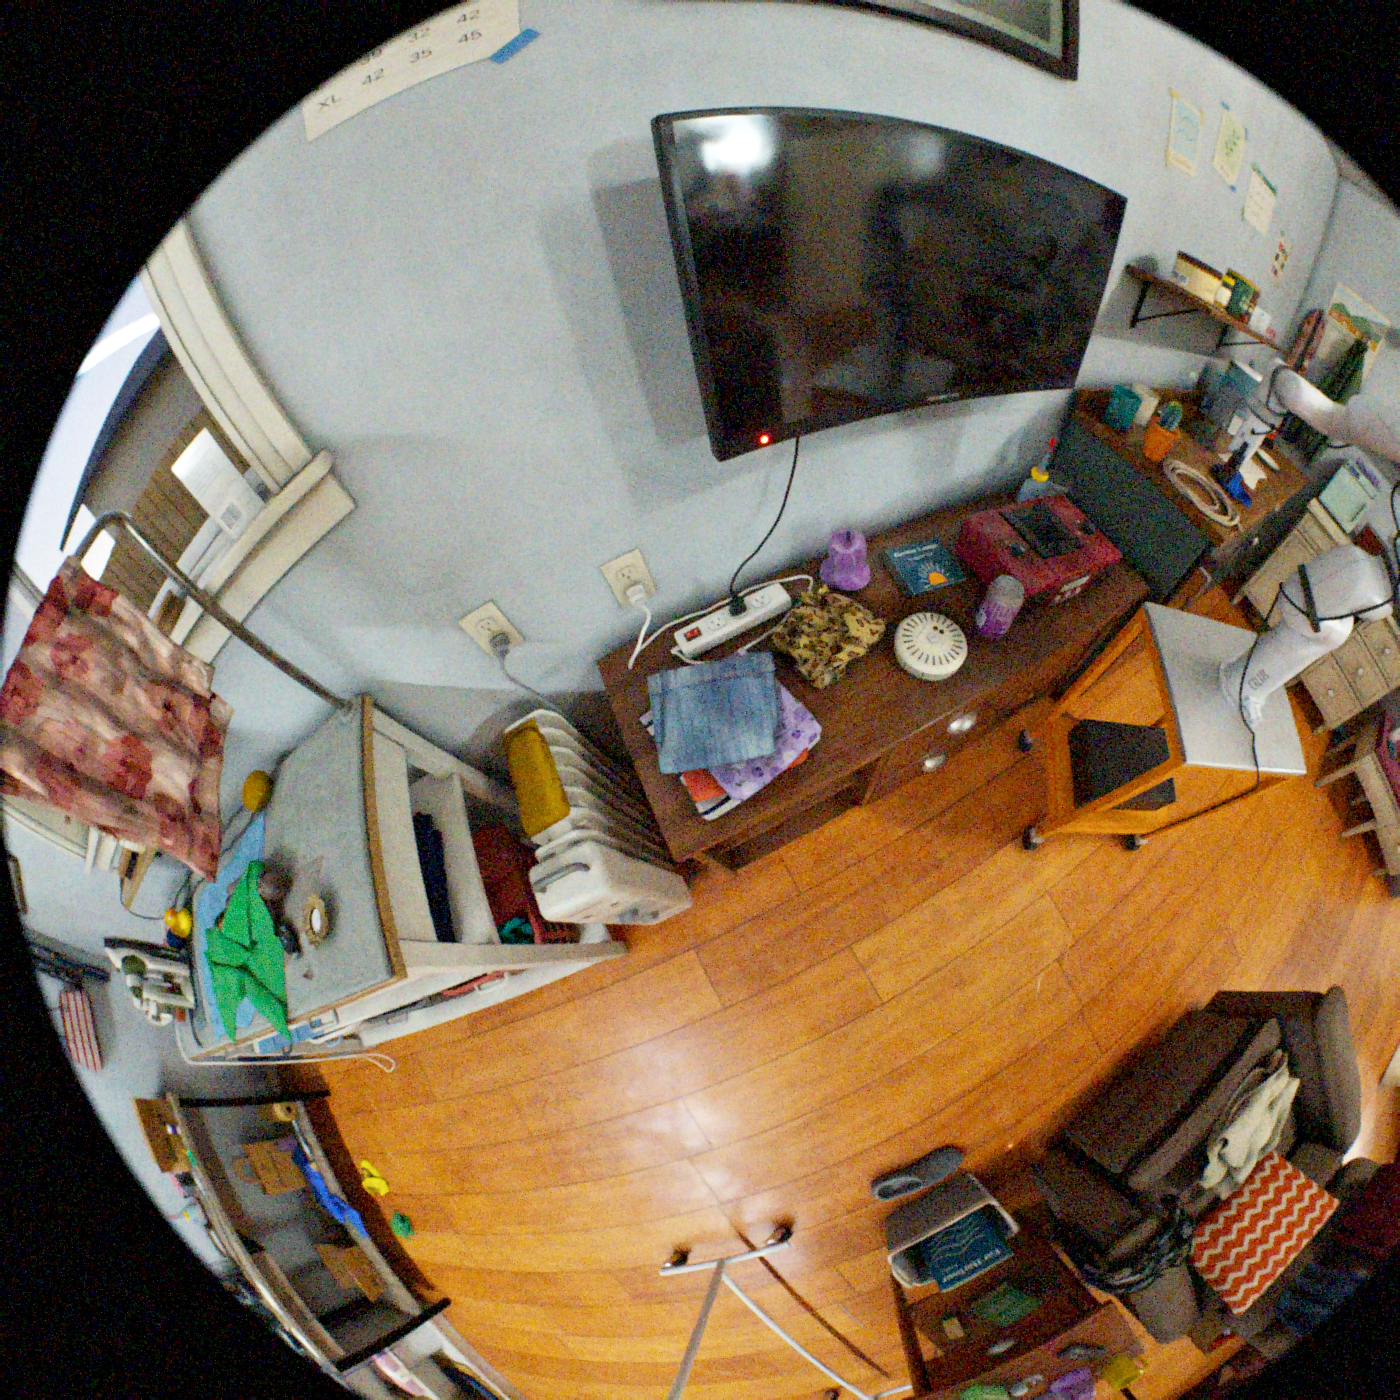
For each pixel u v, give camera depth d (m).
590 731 1.047
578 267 0.290
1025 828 1.240
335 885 0.407
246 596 0.294
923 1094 0.974
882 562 0.895
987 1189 0.809
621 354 0.413
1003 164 0.212
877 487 0.836
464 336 0.287
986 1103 0.941
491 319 0.290
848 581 0.842
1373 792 0.845
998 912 1.173
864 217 0.277
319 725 0.539
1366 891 0.927
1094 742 1.028
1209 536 0.656
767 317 0.363
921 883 1.224
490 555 0.548
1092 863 1.203
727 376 0.411
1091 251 0.341
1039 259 0.356
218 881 0.388
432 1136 0.849
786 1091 1.001
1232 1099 0.476
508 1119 0.926
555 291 0.302
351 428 0.279
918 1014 1.074
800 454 0.687
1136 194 0.272
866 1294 0.650
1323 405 0.265
